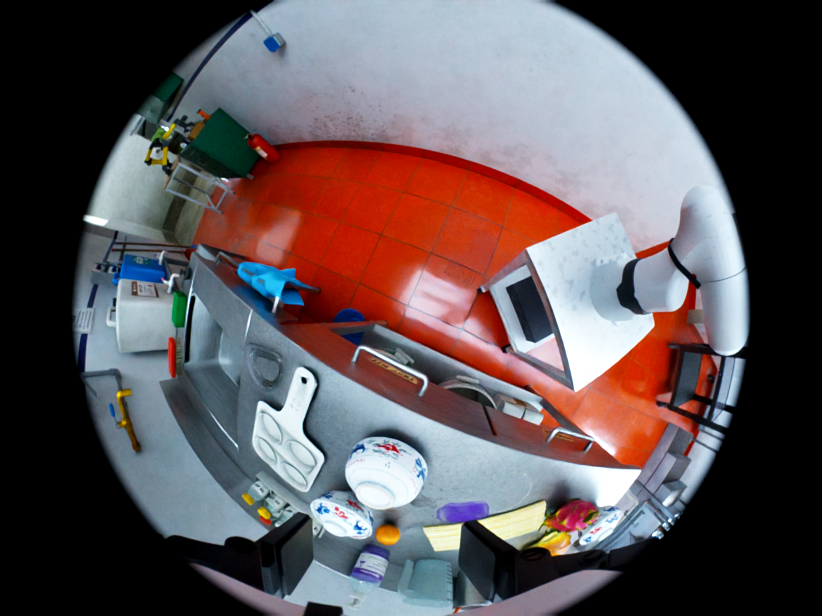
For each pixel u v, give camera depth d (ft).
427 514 0.814
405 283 3.778
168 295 1.530
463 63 1.216
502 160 2.886
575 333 1.225
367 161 4.061
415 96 2.094
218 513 0.526
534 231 3.377
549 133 1.753
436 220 3.722
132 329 0.831
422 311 3.705
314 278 4.132
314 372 0.953
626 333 1.110
